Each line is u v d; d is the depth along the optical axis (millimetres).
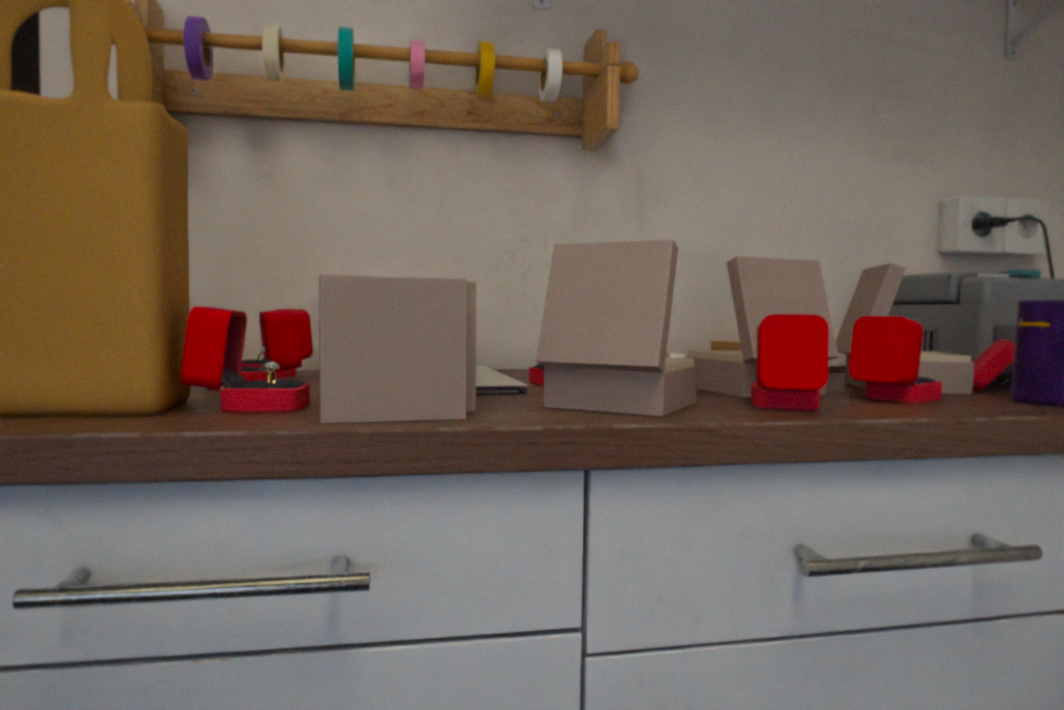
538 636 507
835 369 993
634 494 513
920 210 1093
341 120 905
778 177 1043
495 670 502
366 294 481
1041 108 1124
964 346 835
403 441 464
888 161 1076
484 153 957
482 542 494
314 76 909
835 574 501
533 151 970
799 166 1048
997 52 1102
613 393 550
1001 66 1105
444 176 949
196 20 777
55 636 444
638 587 519
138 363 496
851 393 717
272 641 470
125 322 493
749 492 531
